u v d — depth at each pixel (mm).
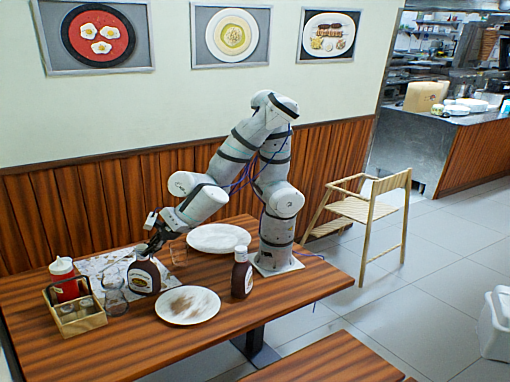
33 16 1483
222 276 1592
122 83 1774
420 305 2466
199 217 1268
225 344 2135
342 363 1538
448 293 2581
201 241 1815
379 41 2483
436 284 2665
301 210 2866
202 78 1968
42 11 1487
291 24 2088
